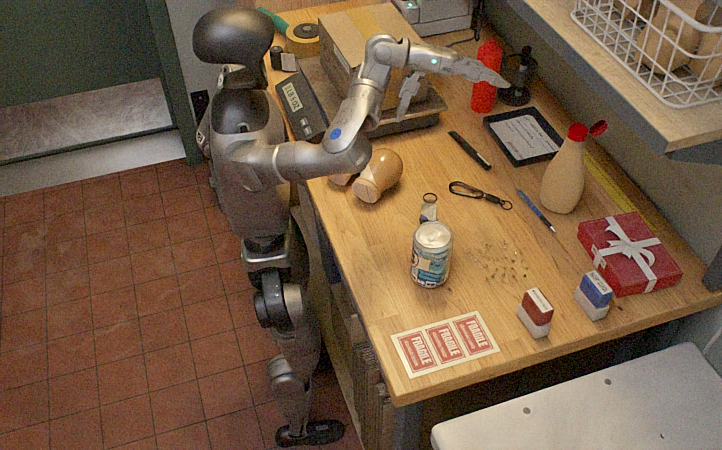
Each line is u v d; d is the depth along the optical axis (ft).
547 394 3.707
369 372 4.765
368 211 4.461
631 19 3.395
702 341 4.406
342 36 4.783
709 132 2.807
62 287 7.769
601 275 4.074
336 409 6.691
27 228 8.420
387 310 3.907
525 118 5.096
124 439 6.478
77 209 8.647
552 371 4.953
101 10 8.164
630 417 3.606
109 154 9.365
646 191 4.593
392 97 4.817
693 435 3.529
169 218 8.524
